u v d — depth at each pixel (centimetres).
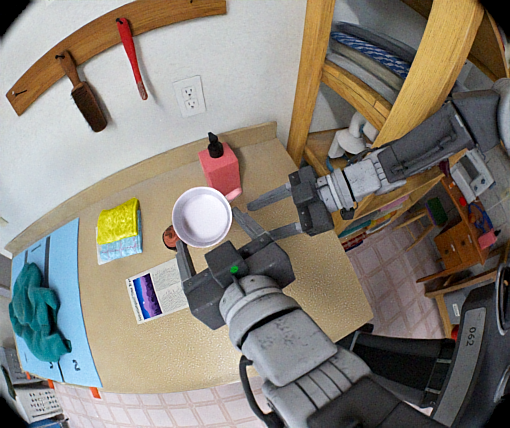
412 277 125.0
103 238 42.6
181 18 21.9
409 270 128.0
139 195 54.4
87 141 36.6
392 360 49.4
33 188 33.6
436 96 14.7
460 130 10.7
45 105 20.4
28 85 12.2
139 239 46.1
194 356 35.1
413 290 119.8
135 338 35.8
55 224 49.4
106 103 31.7
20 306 24.9
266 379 10.9
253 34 31.5
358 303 40.4
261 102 51.4
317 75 40.6
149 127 44.2
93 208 52.5
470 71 40.8
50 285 38.0
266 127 58.6
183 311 40.0
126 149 46.2
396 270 129.0
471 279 67.6
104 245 43.6
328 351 10.3
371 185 25.6
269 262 18.4
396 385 37.9
